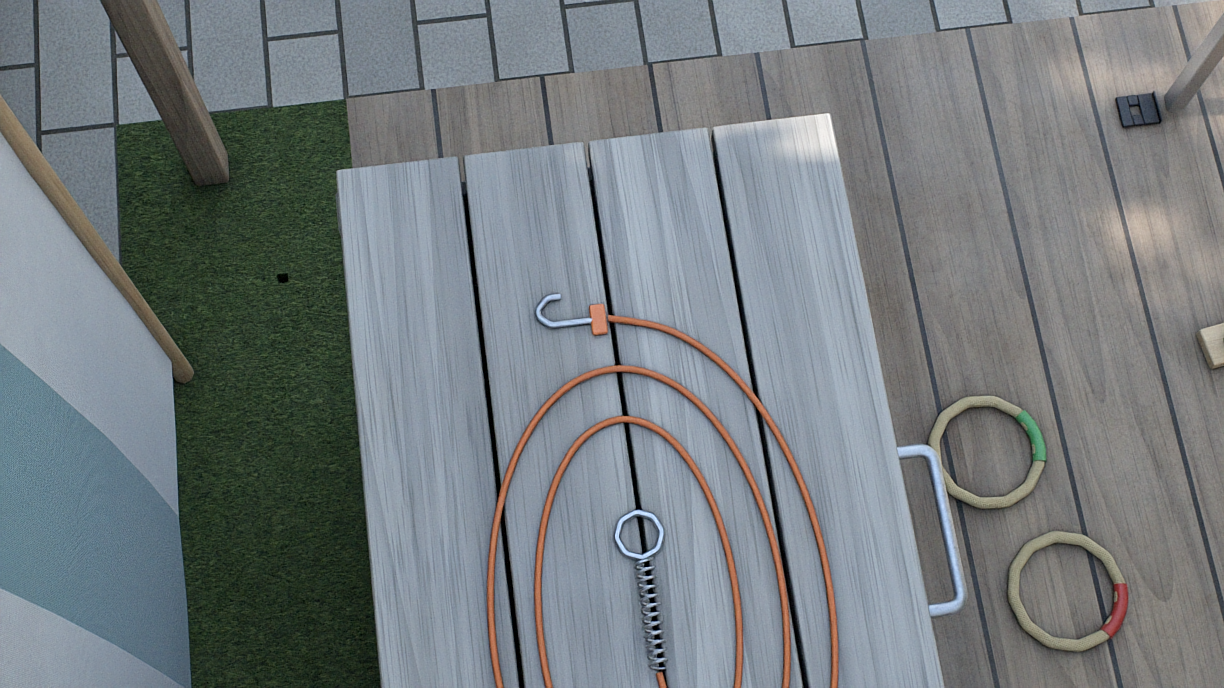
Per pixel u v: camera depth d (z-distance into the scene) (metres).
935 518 1.999
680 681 1.373
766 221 1.513
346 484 1.994
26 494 1.335
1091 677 1.941
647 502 1.423
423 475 1.425
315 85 2.170
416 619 1.384
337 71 2.177
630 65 2.192
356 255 1.491
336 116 2.156
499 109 2.165
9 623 1.256
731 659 1.380
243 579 1.953
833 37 2.213
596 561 1.405
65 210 1.542
